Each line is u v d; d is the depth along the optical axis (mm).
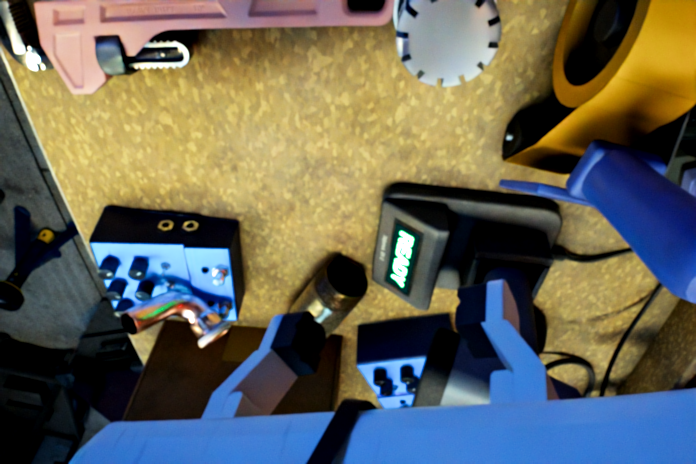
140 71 367
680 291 193
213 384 513
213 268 444
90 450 165
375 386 561
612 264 470
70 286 1917
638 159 255
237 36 346
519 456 105
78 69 343
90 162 426
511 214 416
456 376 315
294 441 133
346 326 558
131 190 444
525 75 353
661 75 244
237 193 439
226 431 147
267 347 180
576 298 505
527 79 355
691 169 326
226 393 170
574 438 102
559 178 409
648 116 270
